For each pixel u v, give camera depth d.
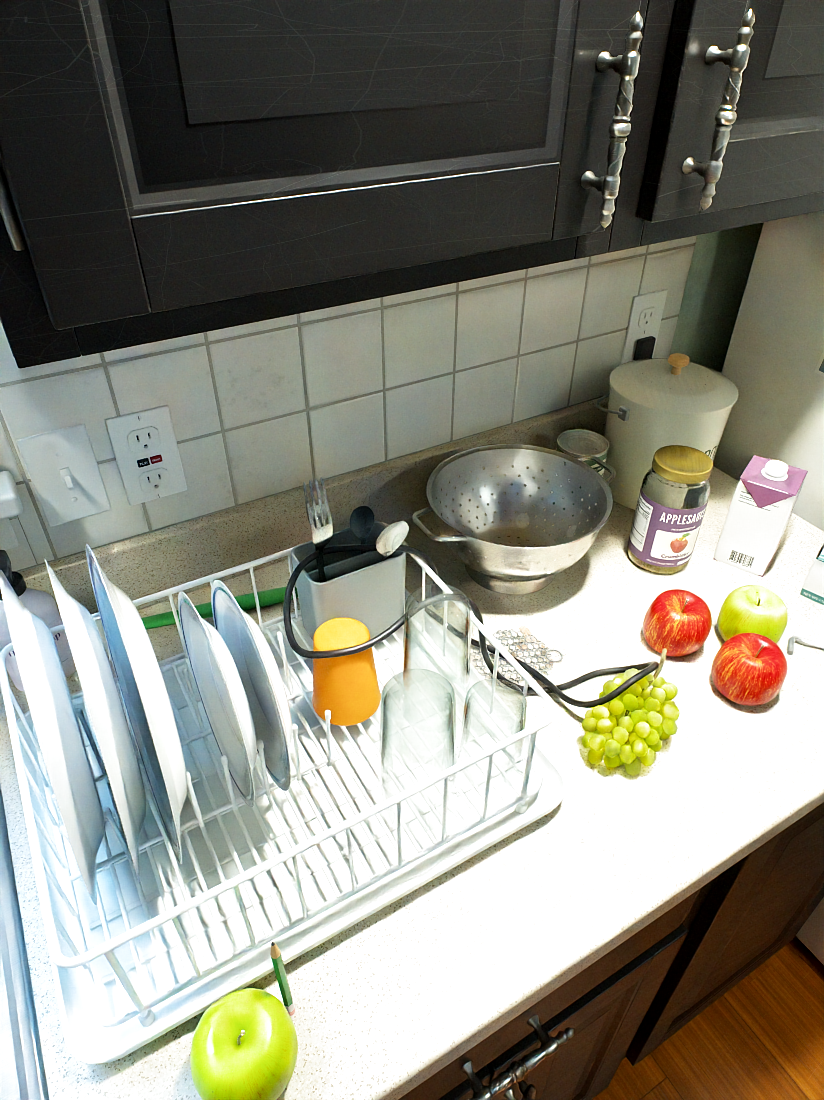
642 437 1.039
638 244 0.652
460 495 1.031
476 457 1.025
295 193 0.458
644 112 0.579
